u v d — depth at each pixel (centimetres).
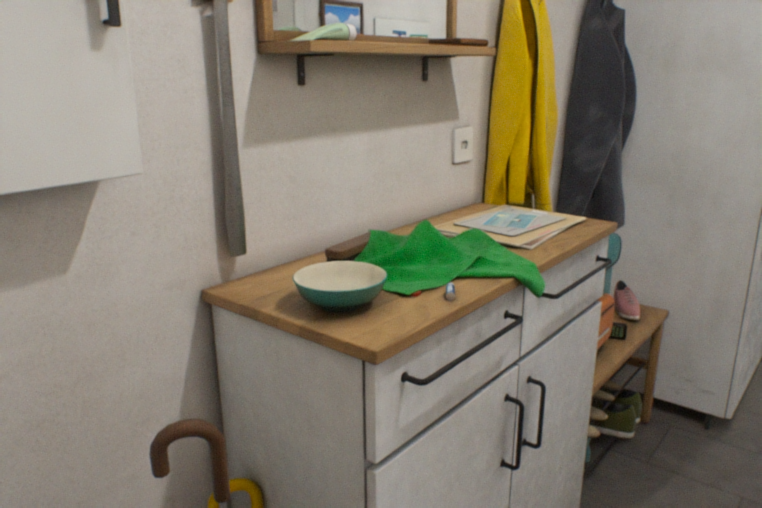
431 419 100.2
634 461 214.7
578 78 204.9
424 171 152.2
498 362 115.7
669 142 217.8
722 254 215.0
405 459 96.2
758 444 222.8
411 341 88.9
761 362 285.1
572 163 209.4
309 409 96.7
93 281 91.9
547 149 179.2
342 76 124.4
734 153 205.5
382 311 96.4
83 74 75.0
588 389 160.5
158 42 92.9
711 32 201.6
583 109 205.4
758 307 229.8
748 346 227.5
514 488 133.5
